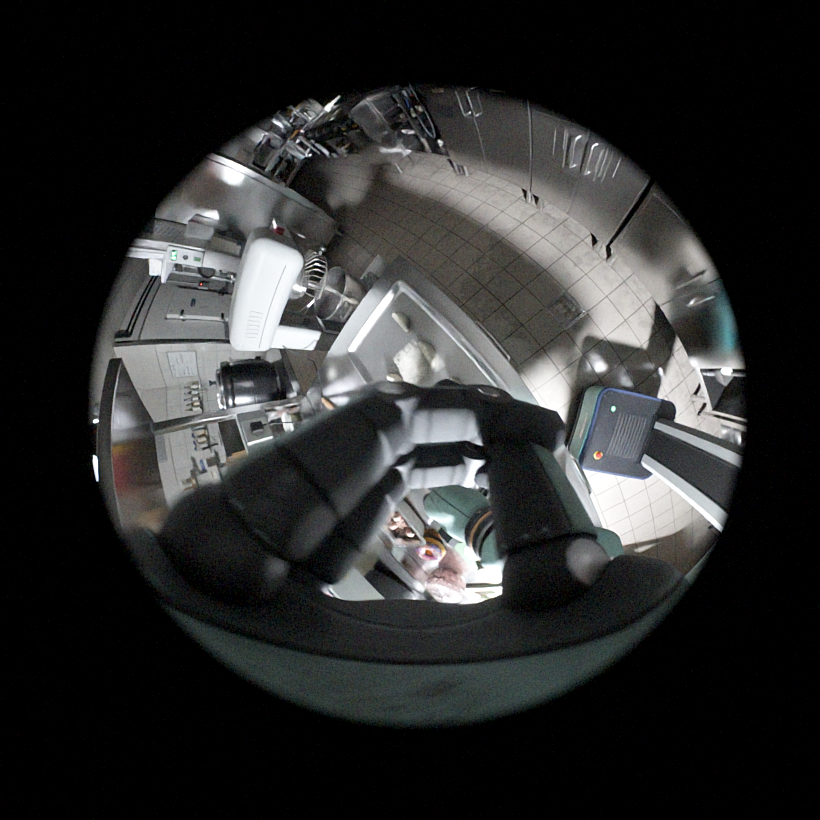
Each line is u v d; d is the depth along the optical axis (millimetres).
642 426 488
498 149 364
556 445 50
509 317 955
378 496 54
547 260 744
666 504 491
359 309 460
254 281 300
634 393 500
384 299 394
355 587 340
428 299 359
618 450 567
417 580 493
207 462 1573
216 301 1877
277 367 764
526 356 955
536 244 744
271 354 798
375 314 420
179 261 371
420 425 57
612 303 613
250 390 627
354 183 1261
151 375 1024
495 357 318
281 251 289
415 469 70
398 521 490
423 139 525
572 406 860
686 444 246
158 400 1187
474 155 494
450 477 73
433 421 57
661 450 373
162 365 1130
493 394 64
